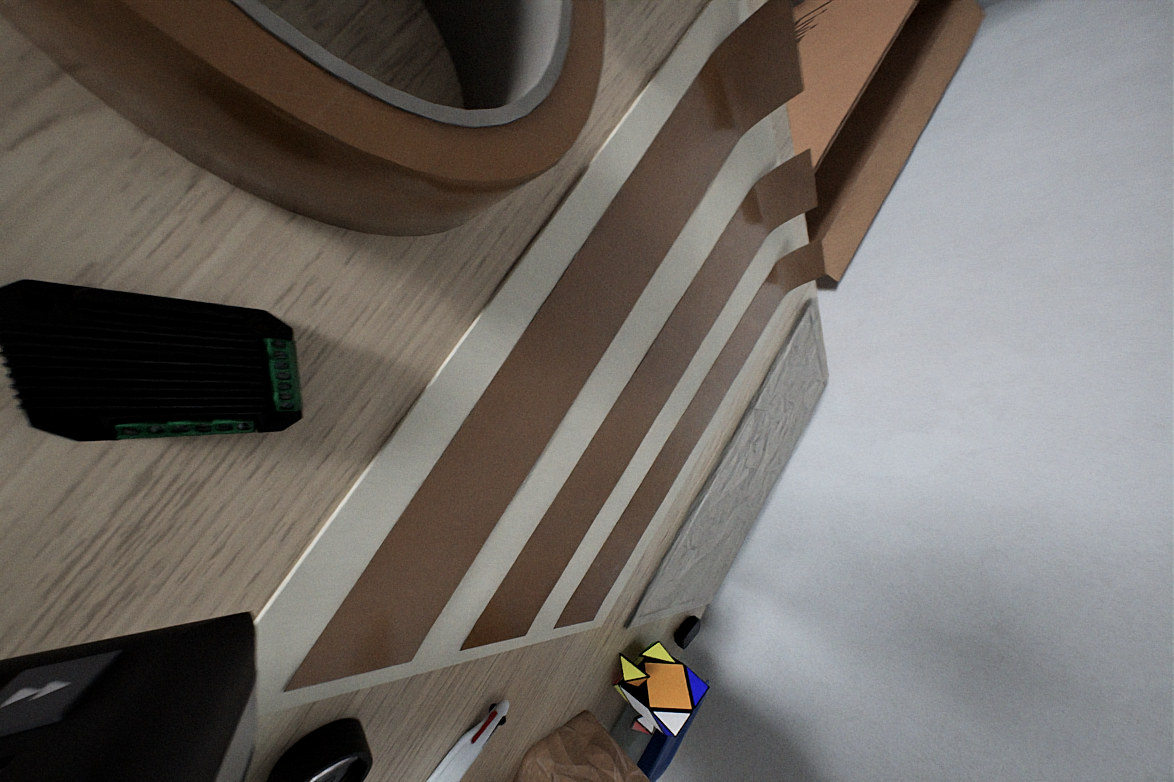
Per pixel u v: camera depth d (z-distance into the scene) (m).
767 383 0.340
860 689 0.401
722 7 0.153
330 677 0.127
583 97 0.079
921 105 0.695
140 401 0.073
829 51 0.647
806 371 0.420
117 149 0.067
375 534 0.123
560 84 0.075
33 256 0.064
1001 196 0.576
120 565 0.085
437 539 0.140
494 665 0.198
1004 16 0.758
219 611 0.101
